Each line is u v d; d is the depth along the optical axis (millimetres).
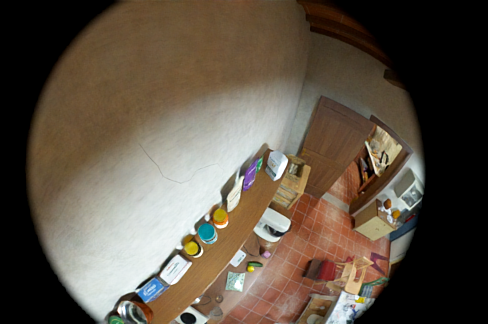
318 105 1399
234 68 288
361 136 1200
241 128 488
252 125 563
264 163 909
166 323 261
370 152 2226
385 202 1111
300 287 1332
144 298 296
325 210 2252
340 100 1223
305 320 769
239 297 837
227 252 535
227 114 371
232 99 354
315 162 2006
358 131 1189
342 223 1977
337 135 1473
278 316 1031
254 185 787
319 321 580
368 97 860
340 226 1942
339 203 2309
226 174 573
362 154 2887
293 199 1538
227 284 926
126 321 169
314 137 1746
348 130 1307
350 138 1349
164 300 351
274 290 1384
